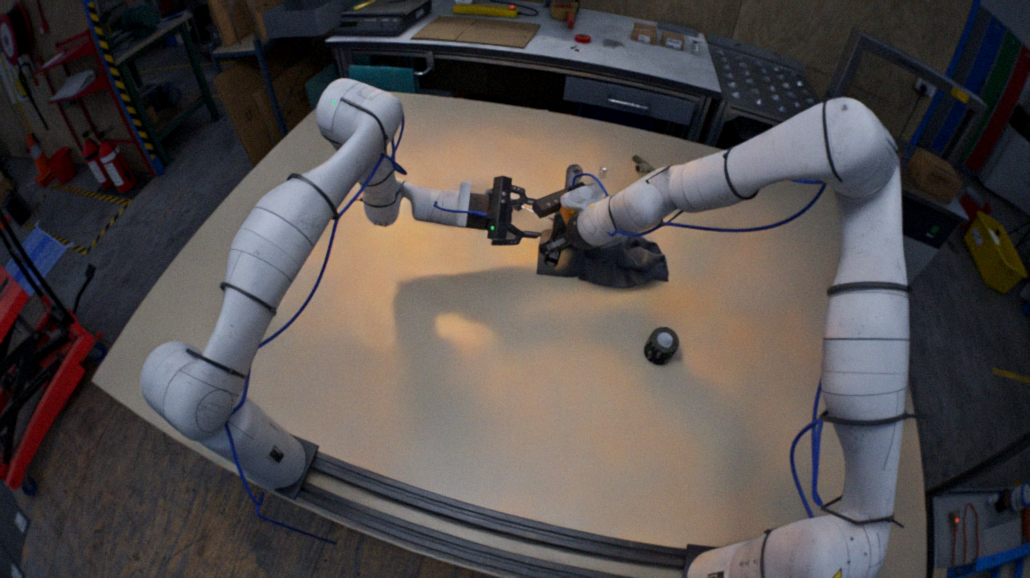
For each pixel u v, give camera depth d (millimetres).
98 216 2152
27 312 1634
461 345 836
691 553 570
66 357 1294
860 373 310
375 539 1231
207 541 1142
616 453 711
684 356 833
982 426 1398
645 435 731
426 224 1036
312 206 478
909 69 1158
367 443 706
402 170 641
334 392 761
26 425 1228
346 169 509
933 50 1297
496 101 2034
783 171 394
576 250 995
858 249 356
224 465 652
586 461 702
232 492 1268
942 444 1376
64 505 1066
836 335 338
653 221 612
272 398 743
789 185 1218
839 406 329
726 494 660
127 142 2187
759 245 1038
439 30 1487
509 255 982
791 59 1571
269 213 450
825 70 1652
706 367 818
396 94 1450
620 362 823
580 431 736
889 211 338
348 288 910
